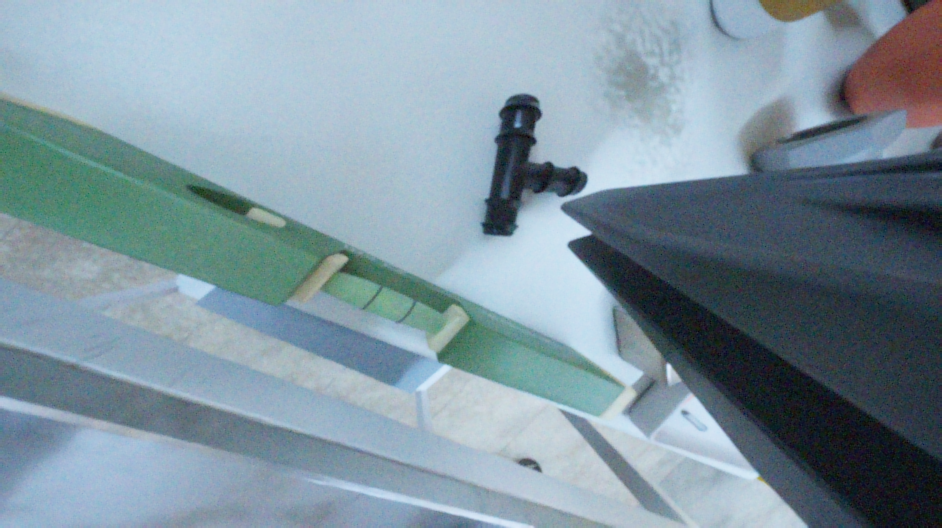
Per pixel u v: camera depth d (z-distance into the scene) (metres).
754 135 0.140
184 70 0.077
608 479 1.405
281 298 0.062
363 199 0.099
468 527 0.111
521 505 0.134
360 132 0.093
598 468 1.357
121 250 0.052
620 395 0.103
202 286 0.569
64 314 0.085
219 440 0.079
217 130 0.083
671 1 0.109
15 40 0.068
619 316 0.141
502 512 0.122
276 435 0.090
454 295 0.111
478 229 0.113
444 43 0.092
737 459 0.208
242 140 0.085
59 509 0.068
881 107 0.133
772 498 2.046
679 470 1.572
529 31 0.098
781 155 0.127
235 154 0.085
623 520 0.187
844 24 0.136
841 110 0.152
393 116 0.094
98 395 0.071
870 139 0.108
